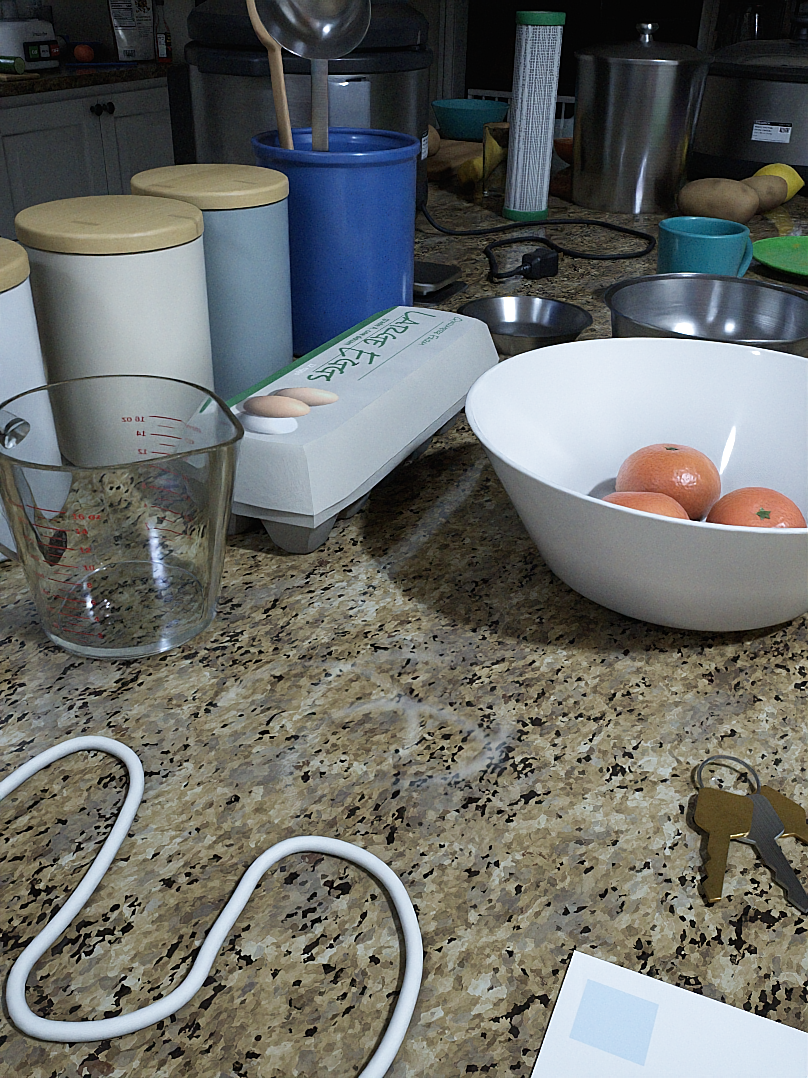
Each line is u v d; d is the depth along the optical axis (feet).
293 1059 1.067
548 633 1.752
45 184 9.236
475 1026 1.104
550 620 1.786
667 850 1.329
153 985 1.140
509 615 1.797
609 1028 1.101
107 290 1.983
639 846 1.334
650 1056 1.074
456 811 1.382
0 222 8.892
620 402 2.126
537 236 4.178
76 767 1.441
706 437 2.118
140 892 1.252
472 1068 1.063
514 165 4.409
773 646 1.732
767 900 1.262
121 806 1.377
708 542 1.461
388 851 1.318
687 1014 1.118
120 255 1.957
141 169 10.280
